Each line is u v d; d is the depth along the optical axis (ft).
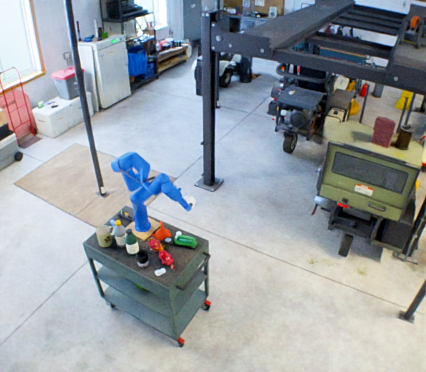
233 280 10.621
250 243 11.845
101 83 19.080
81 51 18.331
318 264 11.070
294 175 14.963
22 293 10.005
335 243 11.809
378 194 9.466
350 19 15.901
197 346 8.886
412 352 8.483
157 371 8.306
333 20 15.103
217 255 11.422
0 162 15.056
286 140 15.747
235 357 8.639
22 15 15.888
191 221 12.696
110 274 8.931
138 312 9.034
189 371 8.328
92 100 19.726
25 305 9.668
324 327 9.278
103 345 8.818
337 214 11.369
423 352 8.448
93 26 19.832
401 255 11.253
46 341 8.790
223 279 10.652
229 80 22.827
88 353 8.605
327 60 9.401
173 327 8.105
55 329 9.109
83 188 14.172
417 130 18.609
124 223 8.728
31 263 10.979
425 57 10.037
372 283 10.419
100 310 9.689
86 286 10.345
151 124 18.651
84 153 16.334
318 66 9.624
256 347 8.859
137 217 8.228
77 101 18.125
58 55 18.383
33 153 16.480
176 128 18.268
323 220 12.731
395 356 8.440
